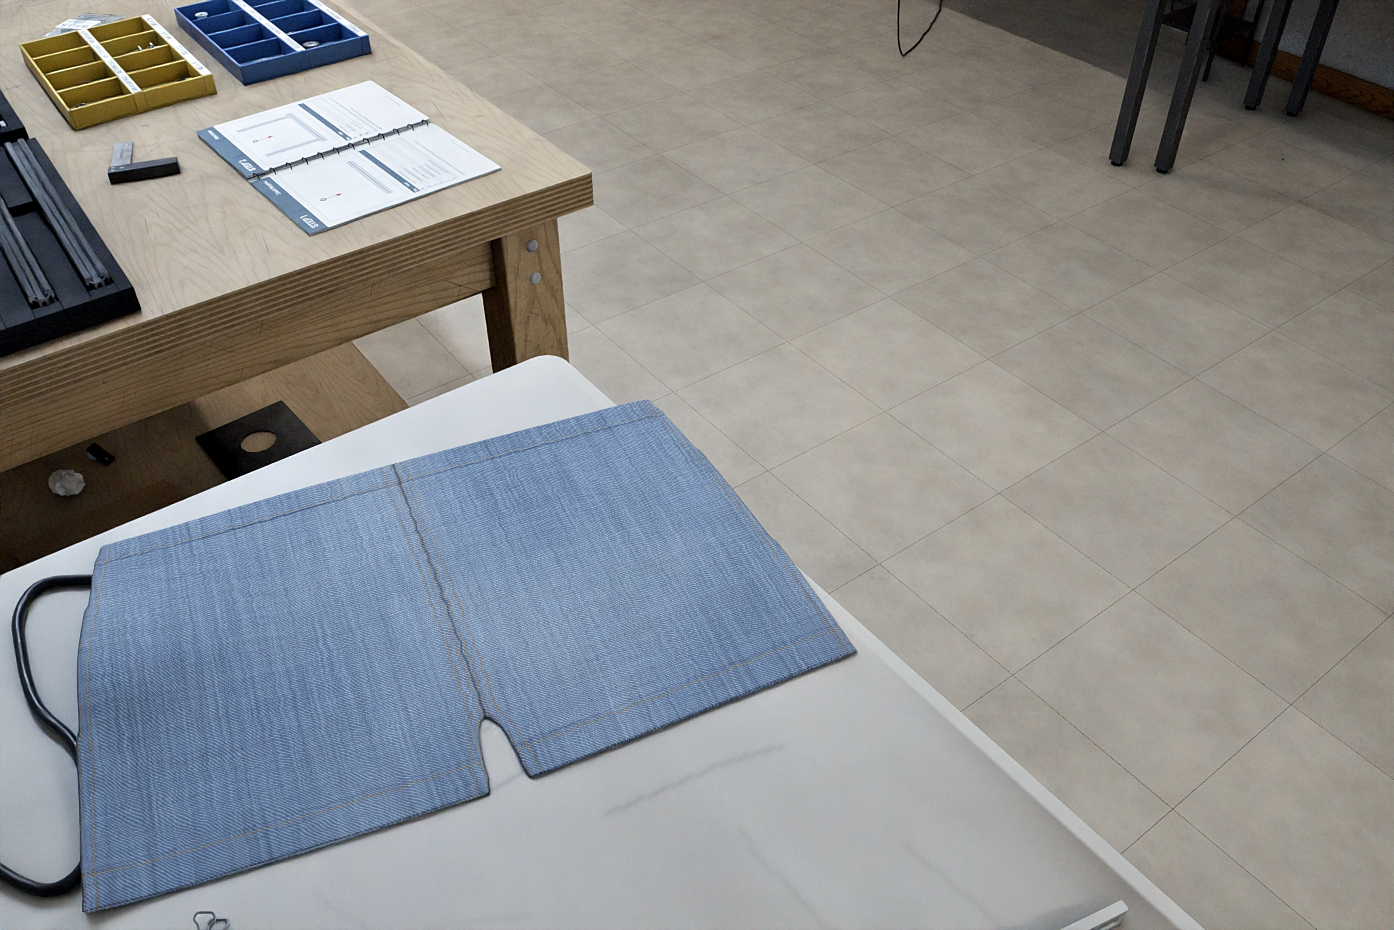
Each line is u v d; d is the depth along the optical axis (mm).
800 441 2233
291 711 663
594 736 651
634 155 3172
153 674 657
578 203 1195
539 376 915
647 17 3996
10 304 954
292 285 1045
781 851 599
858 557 1994
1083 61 3712
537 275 1249
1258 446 2224
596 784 630
